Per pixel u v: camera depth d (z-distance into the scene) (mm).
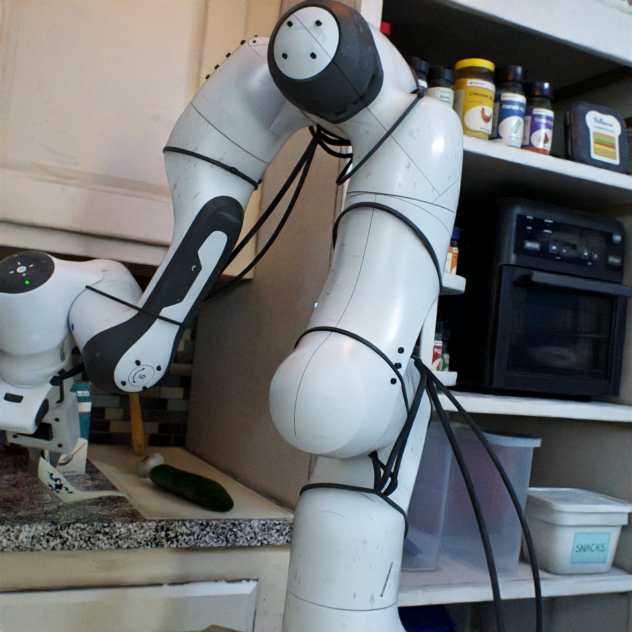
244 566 1090
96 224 1268
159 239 1313
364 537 721
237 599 1062
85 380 1589
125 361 842
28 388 908
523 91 1276
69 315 899
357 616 719
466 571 1323
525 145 1296
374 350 688
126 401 1625
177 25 1320
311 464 1126
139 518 1021
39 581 973
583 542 1367
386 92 738
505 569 1318
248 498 1209
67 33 1244
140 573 1027
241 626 1065
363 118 744
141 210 1299
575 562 1365
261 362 1336
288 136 856
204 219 820
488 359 1341
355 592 719
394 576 743
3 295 832
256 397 1341
